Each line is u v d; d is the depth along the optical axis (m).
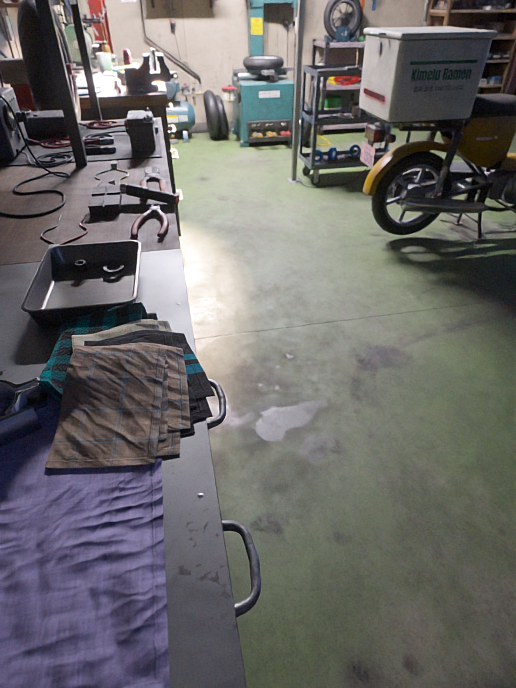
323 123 3.286
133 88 2.074
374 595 1.124
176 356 0.523
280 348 1.919
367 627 1.067
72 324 0.565
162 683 0.283
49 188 1.029
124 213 0.908
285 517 1.294
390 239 2.782
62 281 0.688
